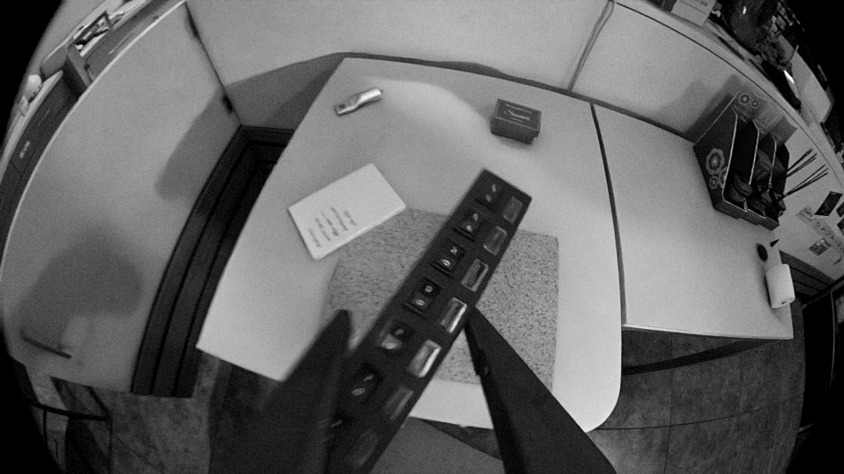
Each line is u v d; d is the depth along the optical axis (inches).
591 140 21.82
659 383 40.18
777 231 30.57
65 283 14.09
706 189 20.81
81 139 14.28
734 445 32.52
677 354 42.43
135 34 37.37
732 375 39.74
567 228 17.88
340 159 19.38
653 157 21.76
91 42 28.71
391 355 4.13
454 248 4.94
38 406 12.92
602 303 15.74
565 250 17.17
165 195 26.52
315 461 2.43
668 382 40.17
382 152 19.80
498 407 2.98
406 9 21.63
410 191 18.46
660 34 17.39
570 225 17.99
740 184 17.35
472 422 12.80
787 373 37.78
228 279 15.25
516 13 20.16
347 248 16.38
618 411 38.40
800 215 25.20
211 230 35.03
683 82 20.14
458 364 13.92
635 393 39.62
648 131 23.38
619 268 17.26
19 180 19.36
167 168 26.11
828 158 14.57
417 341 4.32
